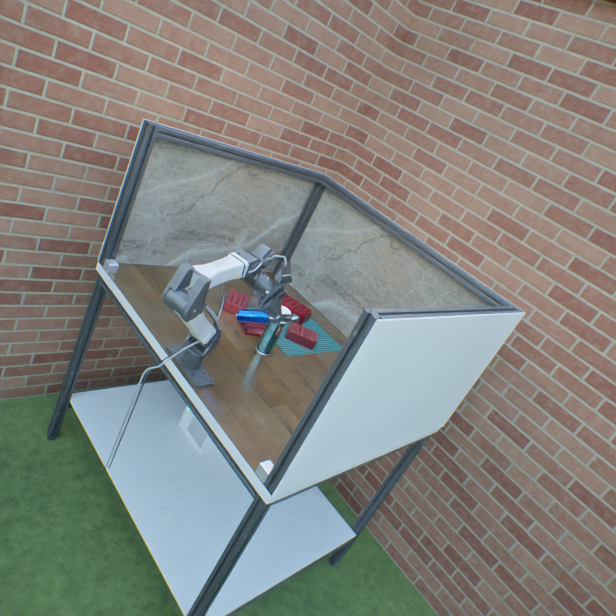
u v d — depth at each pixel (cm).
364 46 237.2
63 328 223.8
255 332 192.1
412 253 208.5
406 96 248.1
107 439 203.7
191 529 186.0
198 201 200.6
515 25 213.2
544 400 203.6
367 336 108.5
